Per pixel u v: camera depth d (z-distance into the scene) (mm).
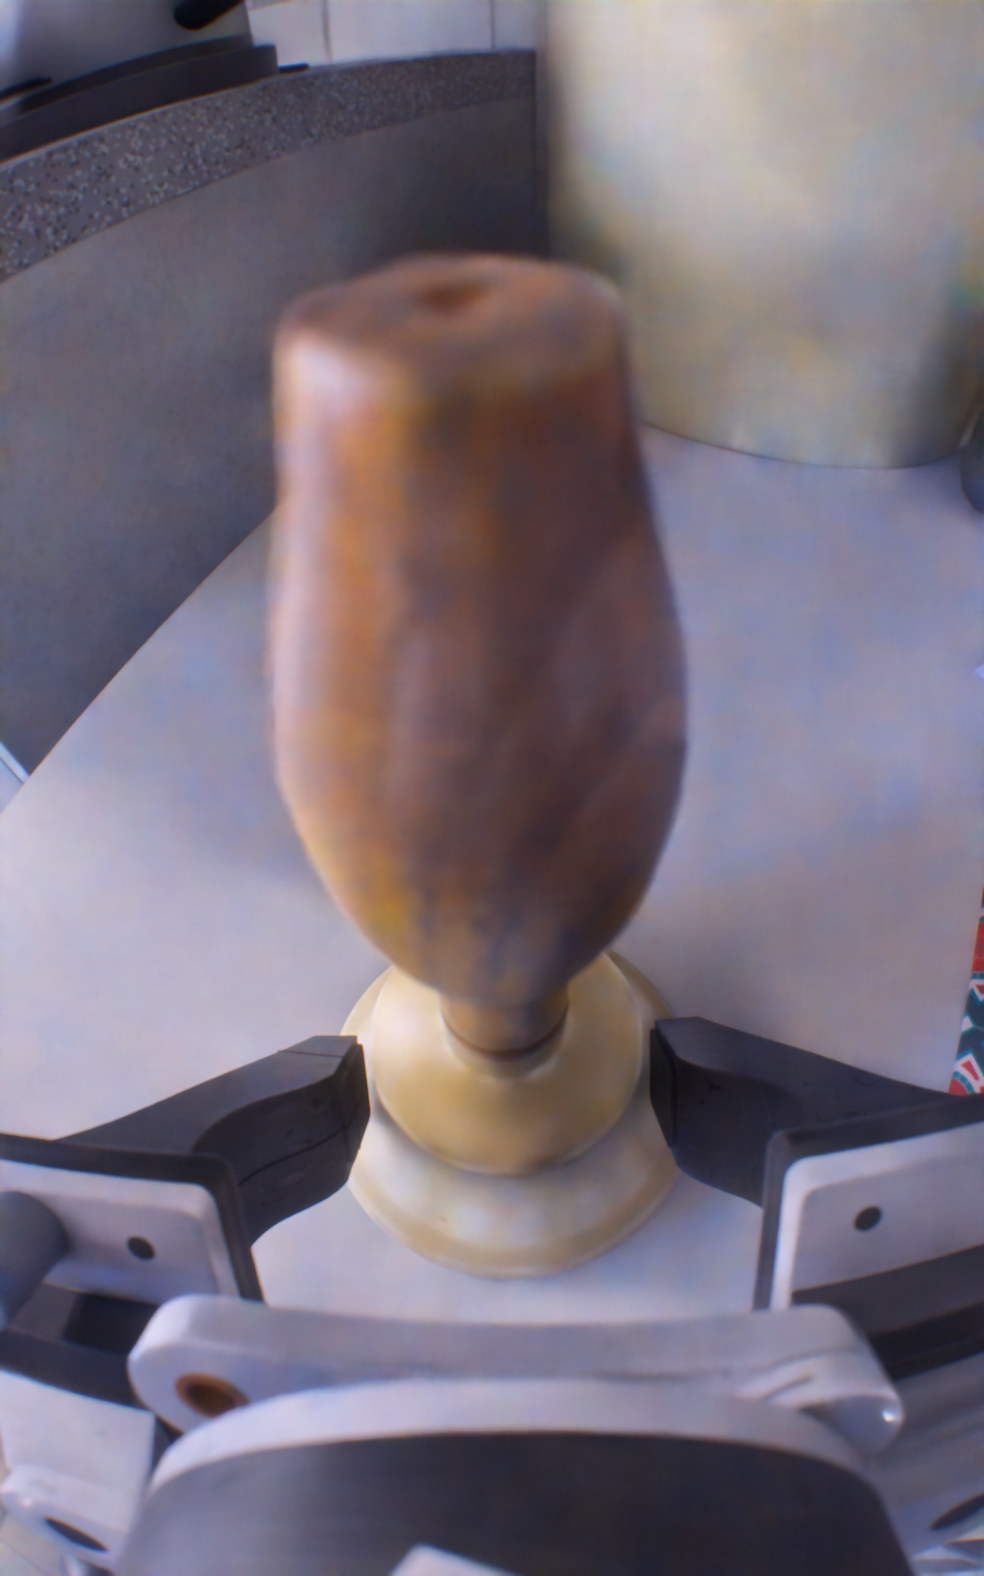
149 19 188
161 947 177
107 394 245
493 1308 130
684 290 251
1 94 165
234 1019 166
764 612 240
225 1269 59
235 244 266
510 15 361
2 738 258
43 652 265
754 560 256
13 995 168
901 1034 159
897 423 274
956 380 261
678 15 160
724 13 152
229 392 307
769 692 220
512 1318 128
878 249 209
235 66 234
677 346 272
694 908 180
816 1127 66
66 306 208
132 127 186
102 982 171
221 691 225
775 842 190
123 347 241
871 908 178
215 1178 63
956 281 217
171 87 220
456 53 368
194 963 174
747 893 182
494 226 458
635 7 166
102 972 172
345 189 309
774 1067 103
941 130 164
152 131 195
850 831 191
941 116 159
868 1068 155
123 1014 166
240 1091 104
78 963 174
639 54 182
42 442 227
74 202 186
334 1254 136
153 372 261
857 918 177
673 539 263
